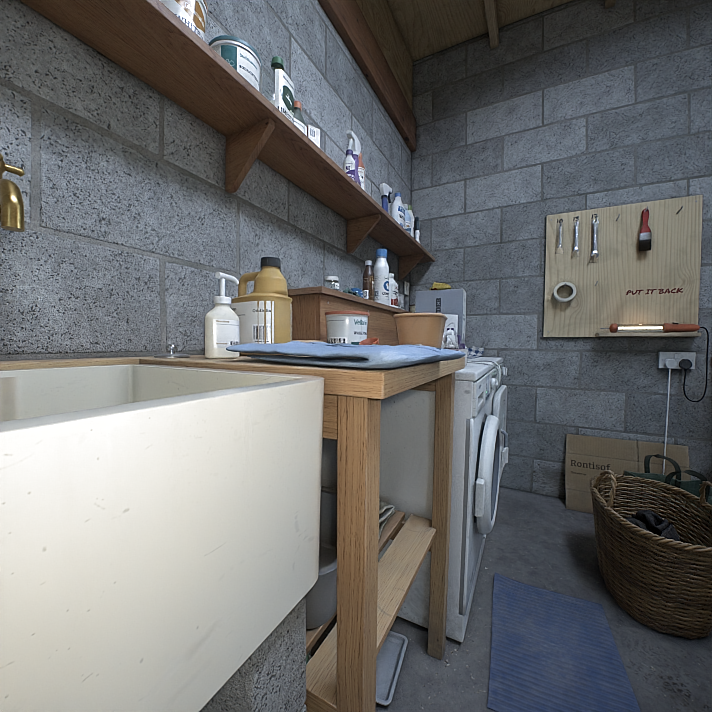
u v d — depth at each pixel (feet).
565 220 5.900
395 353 1.211
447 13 6.050
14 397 1.446
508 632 3.235
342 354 1.311
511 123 6.308
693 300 5.085
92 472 0.574
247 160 2.705
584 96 5.707
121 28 1.781
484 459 3.279
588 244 5.747
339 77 4.479
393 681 2.698
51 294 1.810
